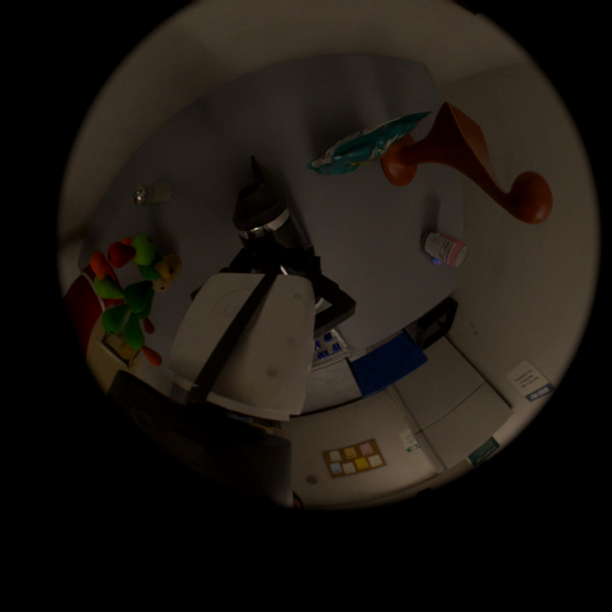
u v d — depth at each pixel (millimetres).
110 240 159
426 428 445
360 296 379
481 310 647
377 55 196
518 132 202
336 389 2097
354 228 316
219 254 266
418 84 236
